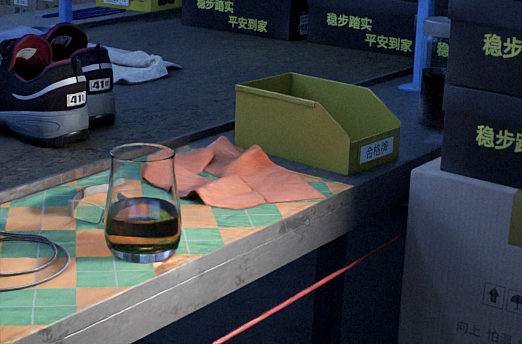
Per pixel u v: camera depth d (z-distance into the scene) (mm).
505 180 1304
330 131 1359
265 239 1167
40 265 1027
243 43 2258
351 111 1481
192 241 1108
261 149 1359
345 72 1998
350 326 2633
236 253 1125
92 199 1227
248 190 1270
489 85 1282
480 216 1316
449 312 1379
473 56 1286
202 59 2070
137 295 998
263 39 2315
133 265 1038
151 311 1022
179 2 2720
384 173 1377
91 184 1282
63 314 923
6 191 1212
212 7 2408
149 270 1027
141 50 2143
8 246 1072
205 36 2327
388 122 1443
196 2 2434
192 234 1128
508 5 1237
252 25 2349
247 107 1444
